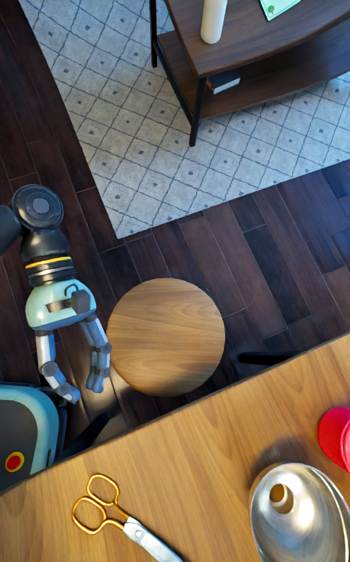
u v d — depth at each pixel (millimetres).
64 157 1420
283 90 1407
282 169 1487
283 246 1403
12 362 1205
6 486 888
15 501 455
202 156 1470
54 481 462
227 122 1524
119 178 1411
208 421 497
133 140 1461
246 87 1396
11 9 1556
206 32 1051
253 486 421
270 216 1432
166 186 1420
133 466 474
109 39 1577
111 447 478
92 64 1539
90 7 1600
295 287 1363
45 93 1488
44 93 1487
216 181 1445
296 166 1497
